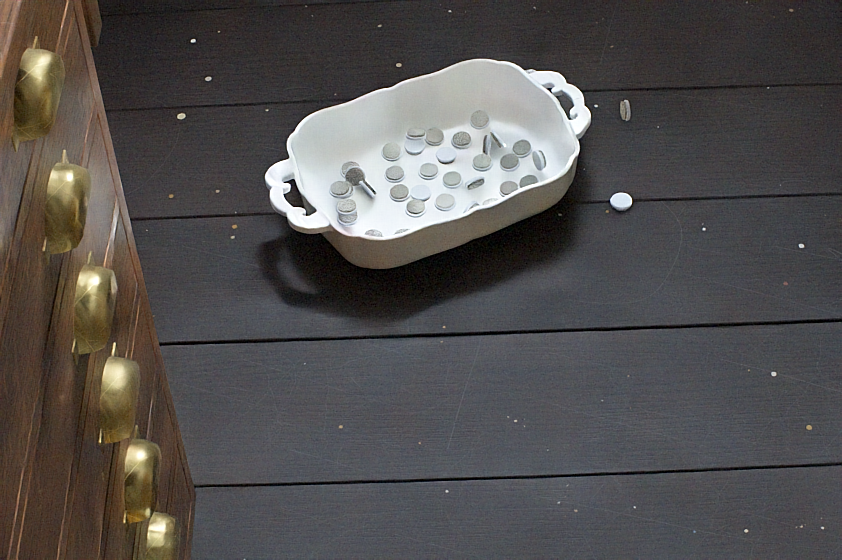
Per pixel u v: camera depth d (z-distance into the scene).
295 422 2.028
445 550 1.897
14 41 1.129
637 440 1.984
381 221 2.229
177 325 2.140
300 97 2.412
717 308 2.113
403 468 1.976
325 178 2.285
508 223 2.190
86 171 1.297
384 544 1.907
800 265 2.153
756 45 2.440
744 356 2.059
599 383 2.044
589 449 1.980
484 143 2.283
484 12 2.517
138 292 1.586
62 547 1.266
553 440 1.991
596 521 1.912
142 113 2.410
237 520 1.938
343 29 2.508
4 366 1.135
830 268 2.147
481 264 2.182
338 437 2.010
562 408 2.022
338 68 2.450
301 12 2.540
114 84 2.455
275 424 2.028
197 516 1.944
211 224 2.255
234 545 1.915
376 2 2.546
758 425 1.988
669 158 2.293
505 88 2.340
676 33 2.465
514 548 1.894
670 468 1.955
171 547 1.579
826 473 1.937
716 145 2.306
